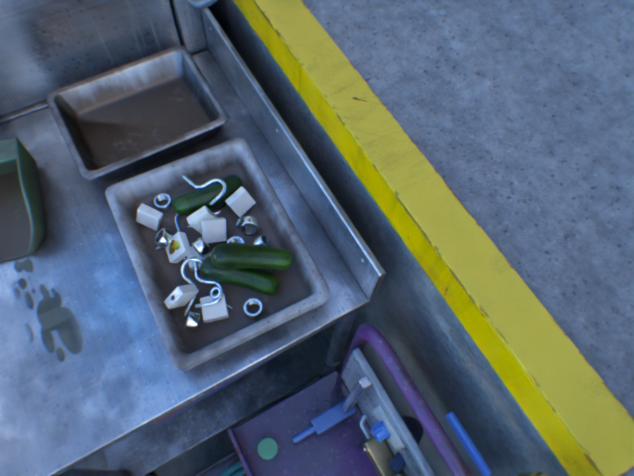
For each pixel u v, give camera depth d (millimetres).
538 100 919
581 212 815
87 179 996
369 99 899
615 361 706
